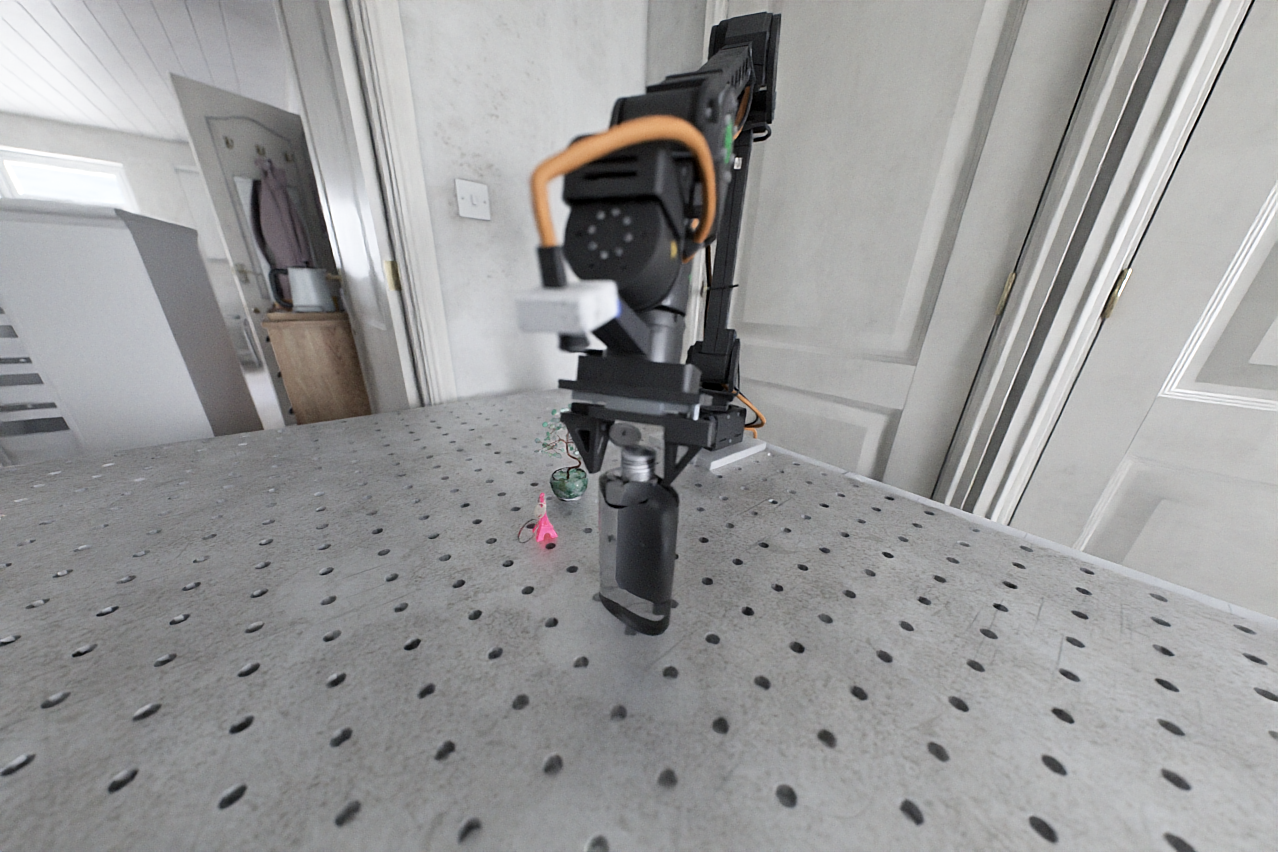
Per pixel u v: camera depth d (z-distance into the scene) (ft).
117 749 0.785
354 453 2.185
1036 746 0.841
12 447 4.785
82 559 1.306
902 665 1.018
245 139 7.622
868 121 2.764
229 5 6.707
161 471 1.915
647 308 0.796
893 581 1.321
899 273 2.824
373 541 1.443
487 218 3.520
